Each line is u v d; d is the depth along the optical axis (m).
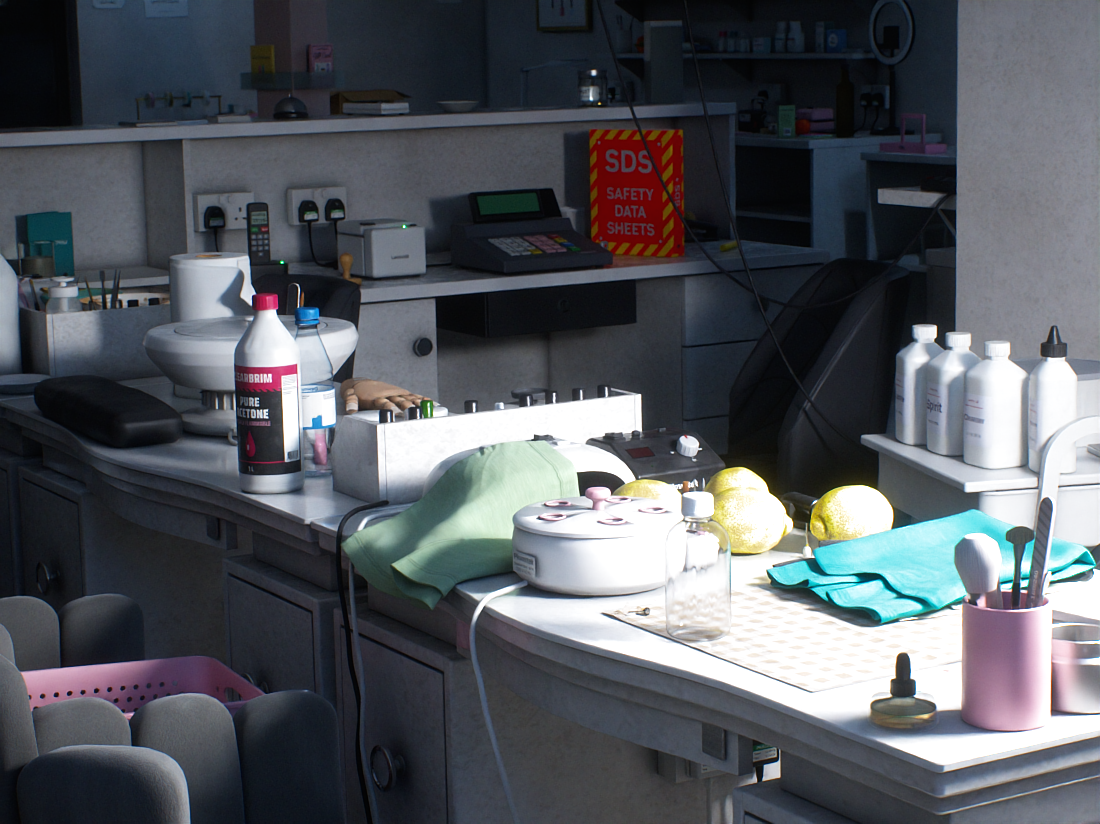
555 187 6.225
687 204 6.382
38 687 2.724
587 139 6.258
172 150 5.451
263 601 2.967
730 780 2.769
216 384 3.322
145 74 10.758
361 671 2.655
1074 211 3.616
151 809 1.846
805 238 9.332
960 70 3.806
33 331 3.916
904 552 2.419
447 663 2.554
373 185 5.946
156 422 3.292
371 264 5.404
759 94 9.667
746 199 9.159
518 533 2.409
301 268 5.714
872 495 2.537
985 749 1.859
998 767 1.868
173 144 5.443
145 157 5.599
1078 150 3.596
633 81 10.561
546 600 2.370
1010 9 3.693
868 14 9.111
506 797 2.609
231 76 10.978
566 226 5.729
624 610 2.303
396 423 2.847
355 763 2.781
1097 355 3.605
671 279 5.738
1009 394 3.182
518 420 2.936
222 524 3.076
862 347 4.232
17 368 3.919
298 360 2.942
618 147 5.860
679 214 4.263
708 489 2.651
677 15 10.215
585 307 5.557
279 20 7.654
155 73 10.783
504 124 6.121
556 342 6.233
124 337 3.927
